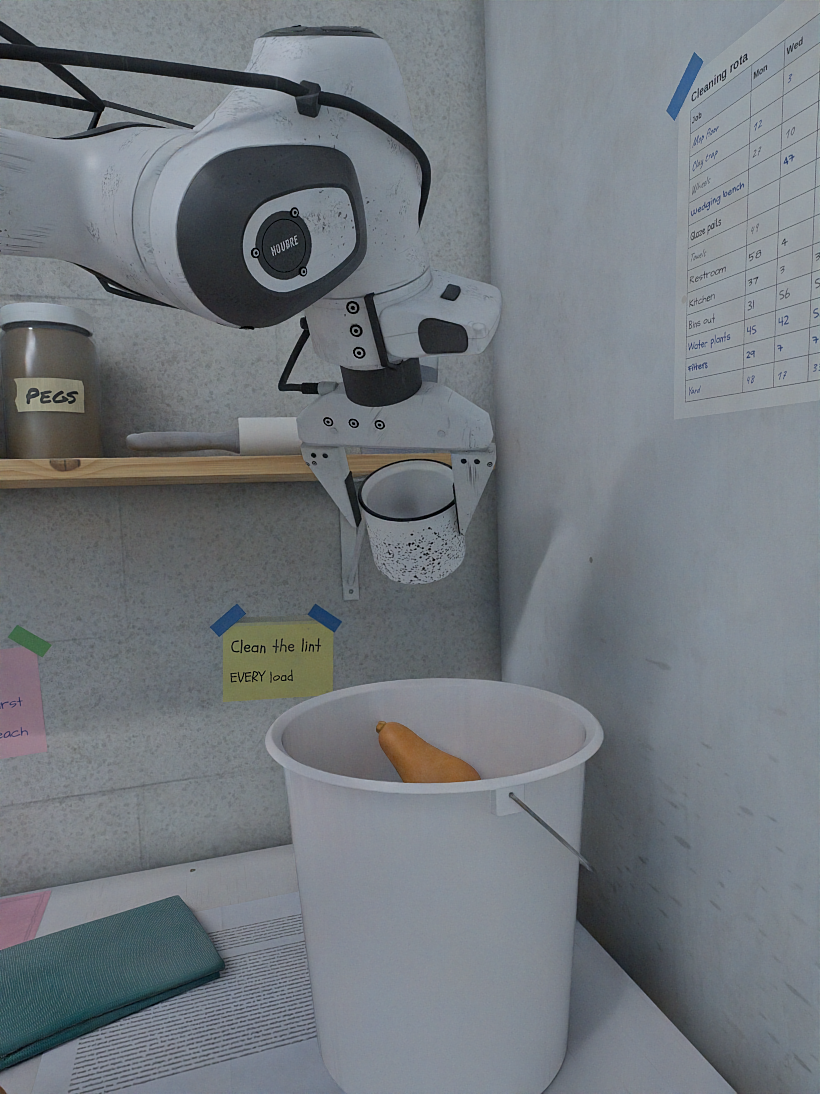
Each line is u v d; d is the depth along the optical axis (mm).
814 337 480
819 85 468
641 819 704
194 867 875
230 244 339
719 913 603
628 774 721
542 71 814
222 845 910
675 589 635
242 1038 592
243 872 858
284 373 534
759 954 562
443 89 943
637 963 725
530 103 845
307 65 351
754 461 538
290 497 912
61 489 833
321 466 571
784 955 537
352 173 370
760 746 548
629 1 656
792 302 496
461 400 507
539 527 878
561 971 531
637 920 721
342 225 371
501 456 975
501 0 904
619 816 742
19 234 381
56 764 847
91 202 392
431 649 980
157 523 866
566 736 622
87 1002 616
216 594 891
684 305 602
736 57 535
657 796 677
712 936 614
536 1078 519
